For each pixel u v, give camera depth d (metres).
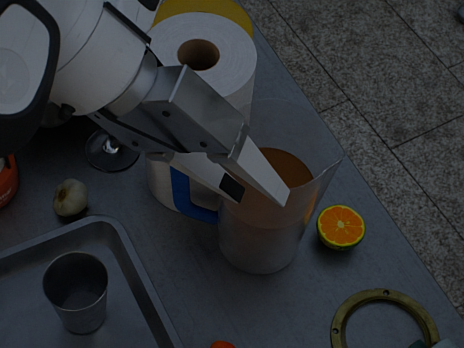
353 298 0.955
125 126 0.624
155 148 0.685
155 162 0.948
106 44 0.560
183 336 0.921
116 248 0.971
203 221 0.958
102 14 0.558
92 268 0.893
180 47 0.857
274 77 1.139
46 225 0.991
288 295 0.956
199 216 0.949
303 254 0.987
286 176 0.904
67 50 0.547
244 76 0.837
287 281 0.966
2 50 0.478
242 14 1.043
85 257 0.879
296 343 0.924
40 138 1.062
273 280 0.966
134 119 0.641
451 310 0.956
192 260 0.975
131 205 1.013
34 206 1.005
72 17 0.543
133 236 0.989
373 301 0.955
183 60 0.882
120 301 0.940
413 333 0.938
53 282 0.884
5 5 0.481
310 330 0.933
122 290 0.948
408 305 0.953
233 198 0.758
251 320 0.936
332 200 1.032
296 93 1.125
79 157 1.048
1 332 0.912
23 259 0.948
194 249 0.983
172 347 0.889
